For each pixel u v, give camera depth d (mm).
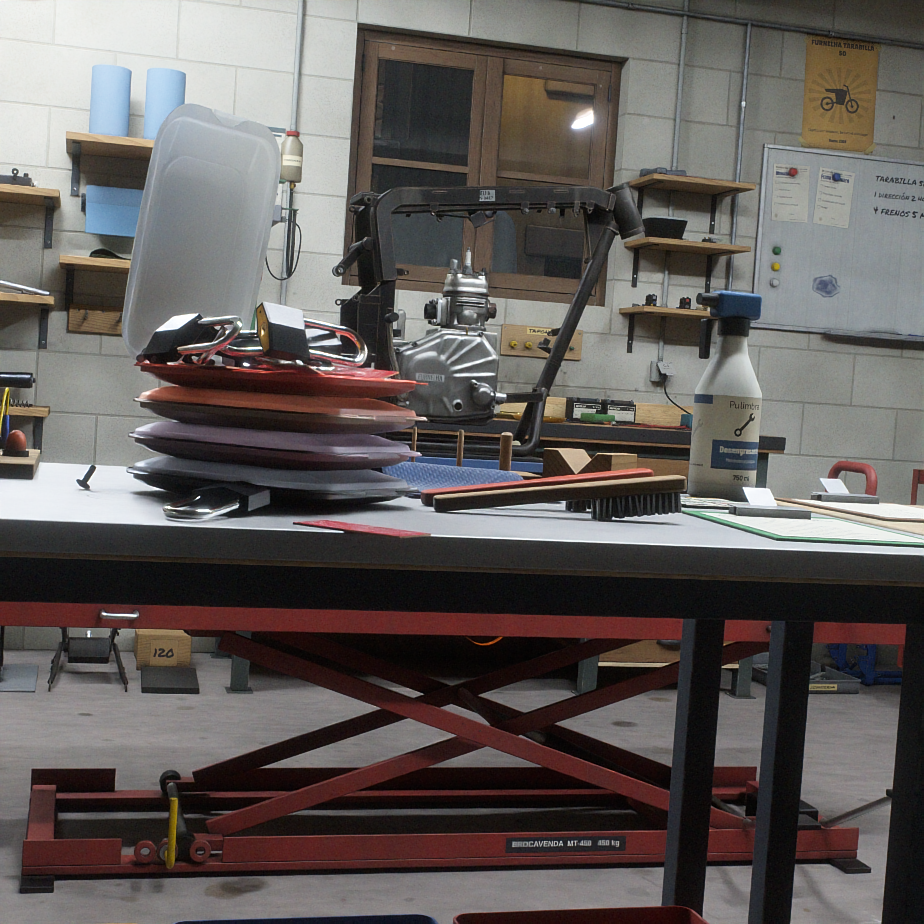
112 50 4802
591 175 5323
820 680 5009
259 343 1322
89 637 4496
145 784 3399
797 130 5442
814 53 5437
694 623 1758
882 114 5526
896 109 5539
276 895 2731
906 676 1310
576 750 3222
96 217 4705
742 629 2993
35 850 2713
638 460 4719
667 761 3943
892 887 1314
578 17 5197
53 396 4830
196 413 1281
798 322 5480
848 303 5527
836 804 3624
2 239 4756
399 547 1109
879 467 5625
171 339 1303
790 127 5434
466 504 1318
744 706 4731
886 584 1219
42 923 2520
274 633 3265
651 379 5340
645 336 5345
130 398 4894
